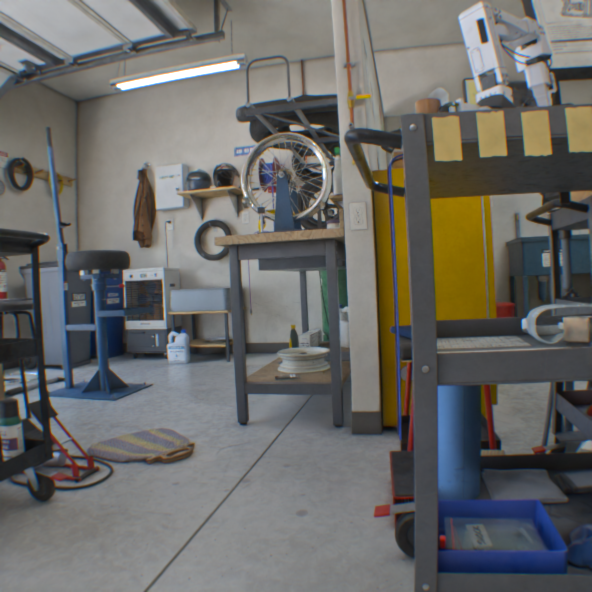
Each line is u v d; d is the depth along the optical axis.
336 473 1.591
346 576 0.990
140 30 3.075
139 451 1.823
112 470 1.633
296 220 2.368
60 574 0.998
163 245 4.712
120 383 3.065
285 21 3.642
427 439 0.621
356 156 0.765
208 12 3.432
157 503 1.387
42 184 4.416
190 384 3.178
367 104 2.099
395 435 1.954
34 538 1.154
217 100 4.574
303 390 2.146
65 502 1.378
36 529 1.202
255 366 3.797
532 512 0.772
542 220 1.422
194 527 1.238
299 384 2.150
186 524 1.255
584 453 1.000
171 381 3.294
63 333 3.056
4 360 1.268
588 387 1.482
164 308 4.267
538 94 0.806
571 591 0.581
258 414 2.389
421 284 0.622
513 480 0.971
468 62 4.048
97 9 2.759
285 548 1.122
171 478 1.585
